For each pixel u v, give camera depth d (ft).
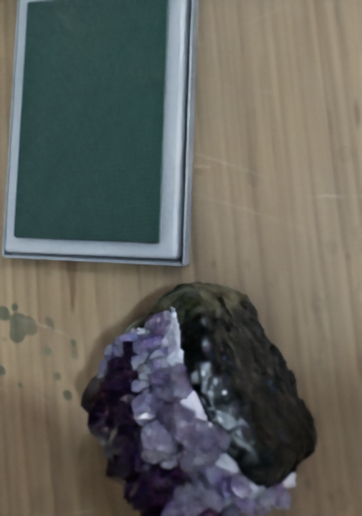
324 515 0.764
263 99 0.835
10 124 0.914
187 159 0.835
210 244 0.836
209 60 0.861
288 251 0.807
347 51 0.811
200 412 0.630
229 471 0.628
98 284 0.874
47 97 0.879
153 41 0.844
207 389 0.636
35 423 0.879
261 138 0.831
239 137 0.839
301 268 0.800
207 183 0.845
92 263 0.879
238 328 0.712
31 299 0.899
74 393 0.868
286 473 0.648
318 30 0.824
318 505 0.767
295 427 0.692
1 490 0.883
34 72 0.889
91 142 0.854
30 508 0.869
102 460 0.847
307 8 0.831
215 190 0.841
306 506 0.771
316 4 0.828
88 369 0.865
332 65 0.815
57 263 0.894
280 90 0.830
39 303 0.895
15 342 0.900
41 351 0.887
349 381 0.771
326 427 0.773
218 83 0.855
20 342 0.897
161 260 0.849
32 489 0.871
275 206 0.817
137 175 0.831
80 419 0.861
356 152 0.796
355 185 0.792
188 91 0.844
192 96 0.851
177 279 0.843
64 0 0.887
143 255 0.830
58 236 0.854
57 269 0.893
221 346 0.665
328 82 0.814
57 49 0.882
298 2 0.835
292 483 0.698
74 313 0.879
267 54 0.840
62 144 0.866
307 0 0.832
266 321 0.806
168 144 0.835
